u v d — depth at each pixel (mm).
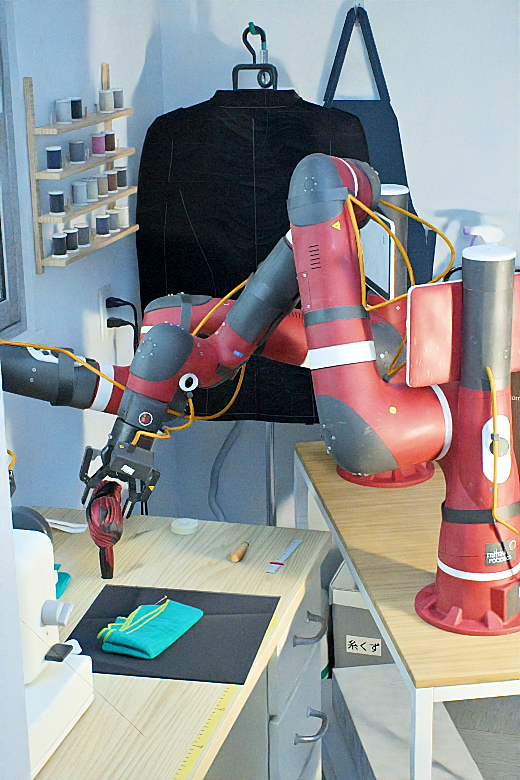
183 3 3390
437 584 2271
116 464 2274
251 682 2066
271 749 2368
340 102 3333
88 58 2990
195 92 3447
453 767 2739
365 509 2729
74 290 2993
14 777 1274
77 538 2578
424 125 3322
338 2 3292
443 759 2768
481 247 2129
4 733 1246
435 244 3375
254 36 3368
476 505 2193
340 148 3059
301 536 2569
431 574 2428
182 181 3176
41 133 2697
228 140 3121
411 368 2137
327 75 3349
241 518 3756
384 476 2867
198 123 3128
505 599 2203
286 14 3332
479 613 2220
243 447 3693
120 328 3279
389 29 3279
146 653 2113
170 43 3428
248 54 3384
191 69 3433
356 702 2991
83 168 2825
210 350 2405
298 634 2455
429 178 3356
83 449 3098
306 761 2614
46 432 2893
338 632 3403
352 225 2171
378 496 2796
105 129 3098
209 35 3396
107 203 2966
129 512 2394
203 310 2520
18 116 2683
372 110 3319
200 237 3205
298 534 2579
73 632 2205
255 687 2338
